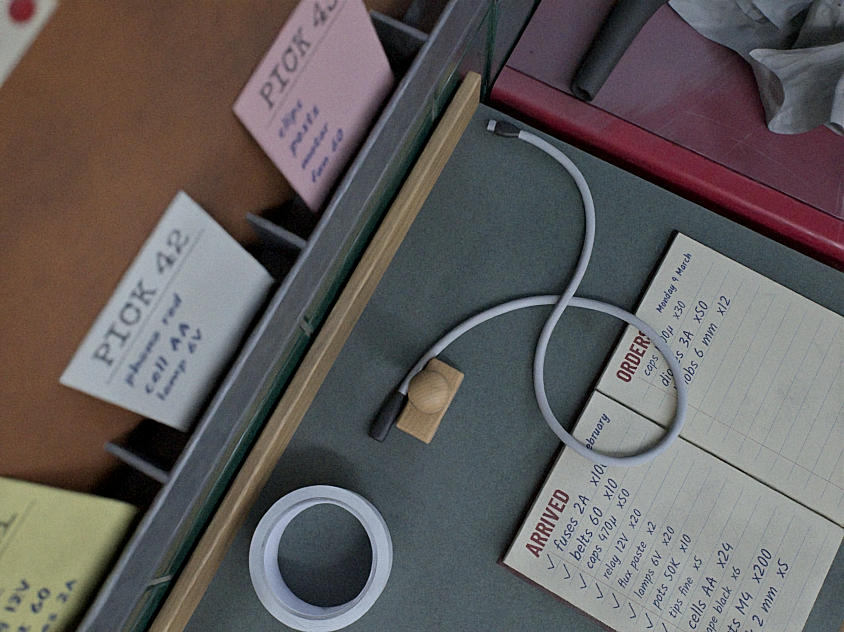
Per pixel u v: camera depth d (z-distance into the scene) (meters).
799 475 0.601
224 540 0.582
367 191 0.373
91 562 0.311
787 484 0.600
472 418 0.629
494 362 0.639
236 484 0.573
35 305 0.229
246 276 0.327
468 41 0.619
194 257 0.293
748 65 0.761
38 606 0.294
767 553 0.586
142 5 0.210
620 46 0.739
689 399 0.617
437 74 0.390
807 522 0.590
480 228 0.666
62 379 0.259
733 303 0.634
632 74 0.762
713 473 0.600
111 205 0.241
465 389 0.634
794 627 0.573
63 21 0.186
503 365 0.638
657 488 0.599
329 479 0.621
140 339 0.284
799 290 0.646
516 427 0.626
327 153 0.344
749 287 0.637
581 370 0.635
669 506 0.596
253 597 0.602
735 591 0.580
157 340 0.293
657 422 0.615
